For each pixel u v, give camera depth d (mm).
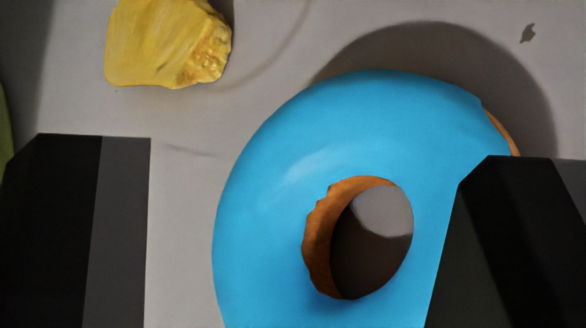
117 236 65
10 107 474
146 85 430
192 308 397
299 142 339
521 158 78
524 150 336
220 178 401
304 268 343
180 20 407
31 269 62
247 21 407
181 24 406
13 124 470
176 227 408
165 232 411
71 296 60
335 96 335
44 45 468
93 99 445
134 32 419
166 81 405
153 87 427
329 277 355
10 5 487
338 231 369
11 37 482
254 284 339
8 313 58
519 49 343
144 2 420
